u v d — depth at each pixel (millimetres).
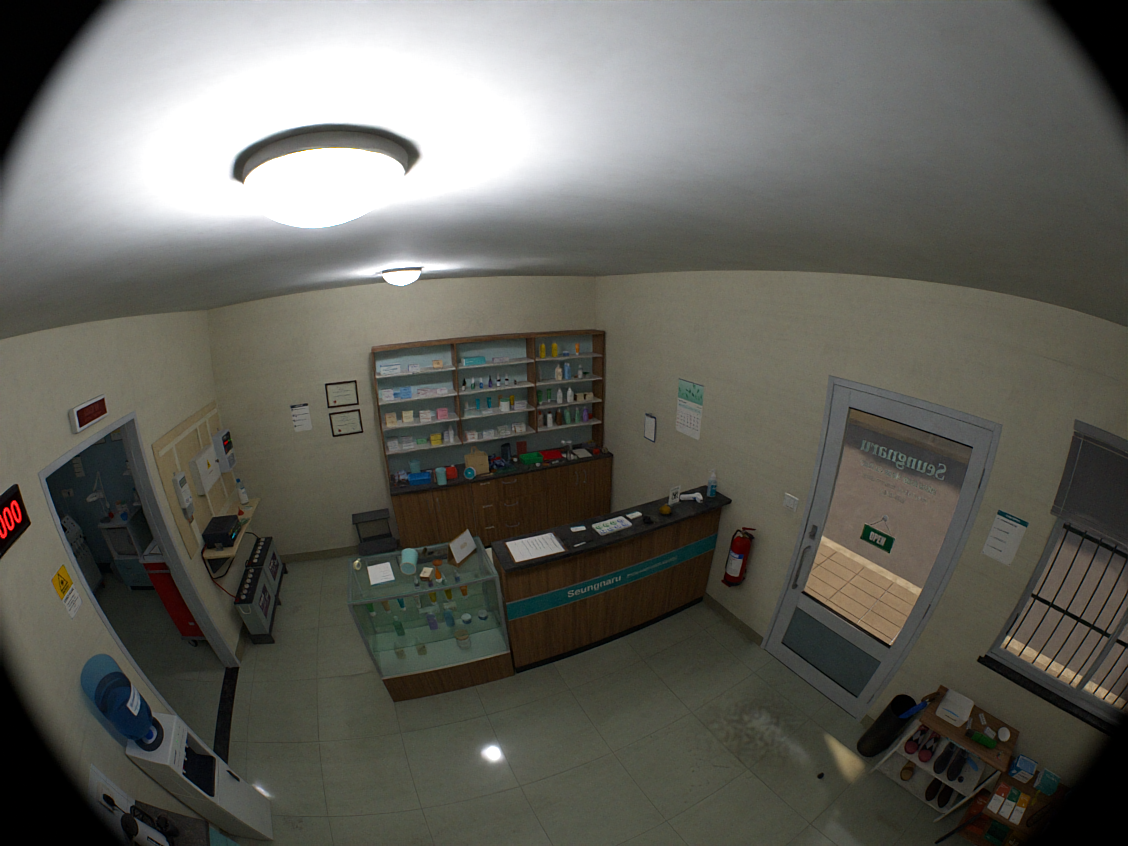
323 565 3465
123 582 2113
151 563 1656
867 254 1076
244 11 86
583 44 232
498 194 744
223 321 2639
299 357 3095
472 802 1433
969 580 1186
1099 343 517
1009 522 1010
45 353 526
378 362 3444
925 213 490
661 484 3643
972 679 1008
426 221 944
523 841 1209
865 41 144
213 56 112
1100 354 519
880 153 332
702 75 268
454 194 711
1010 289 840
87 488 1920
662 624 2965
